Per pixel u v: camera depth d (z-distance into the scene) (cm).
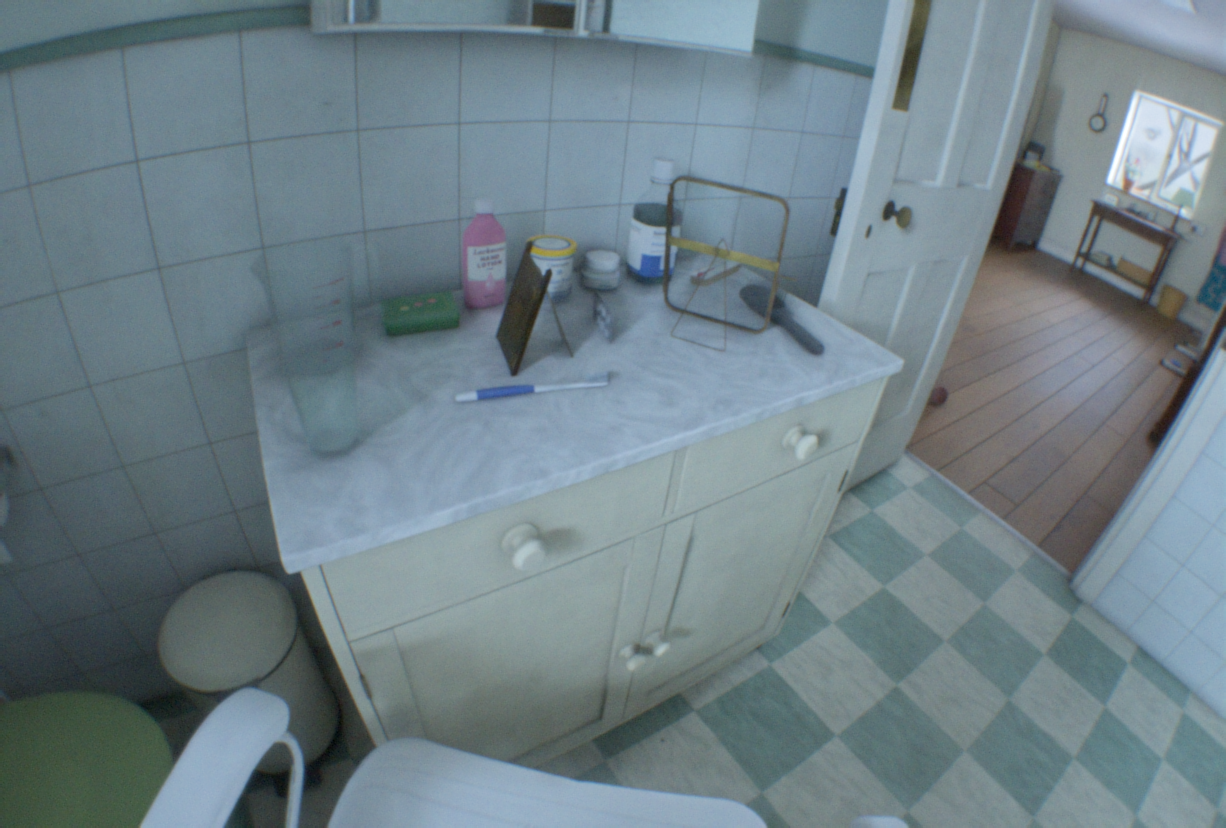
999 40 113.0
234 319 78.4
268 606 87.6
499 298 90.4
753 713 120.8
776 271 82.2
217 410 83.5
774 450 83.7
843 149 129.1
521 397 70.7
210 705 78.3
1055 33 456.1
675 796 63.2
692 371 79.9
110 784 52.2
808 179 128.2
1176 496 123.1
